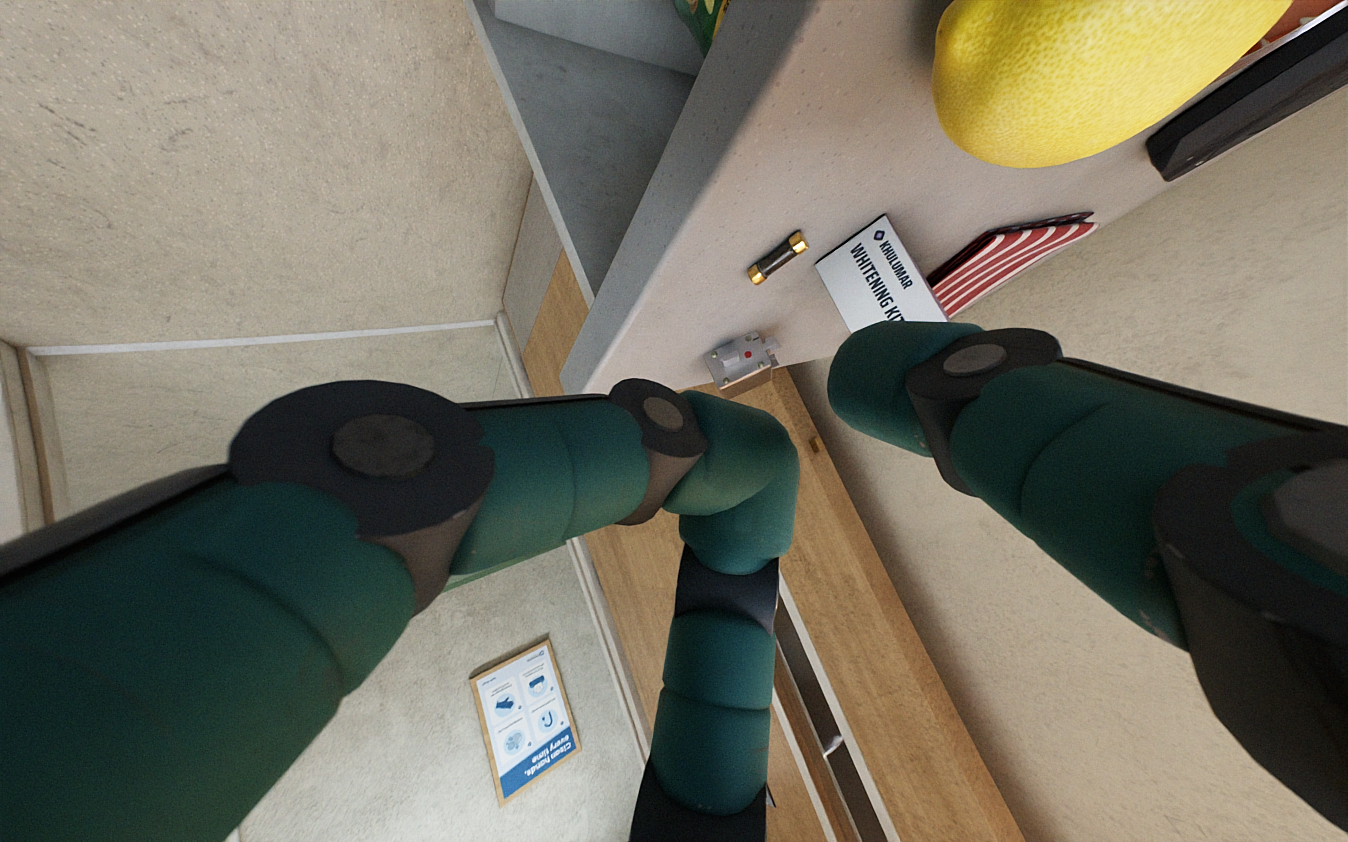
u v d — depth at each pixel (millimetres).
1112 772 583
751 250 224
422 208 1190
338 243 1196
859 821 974
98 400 1434
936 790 597
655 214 201
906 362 63
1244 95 270
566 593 2779
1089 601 553
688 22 435
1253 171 407
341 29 827
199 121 884
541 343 1418
